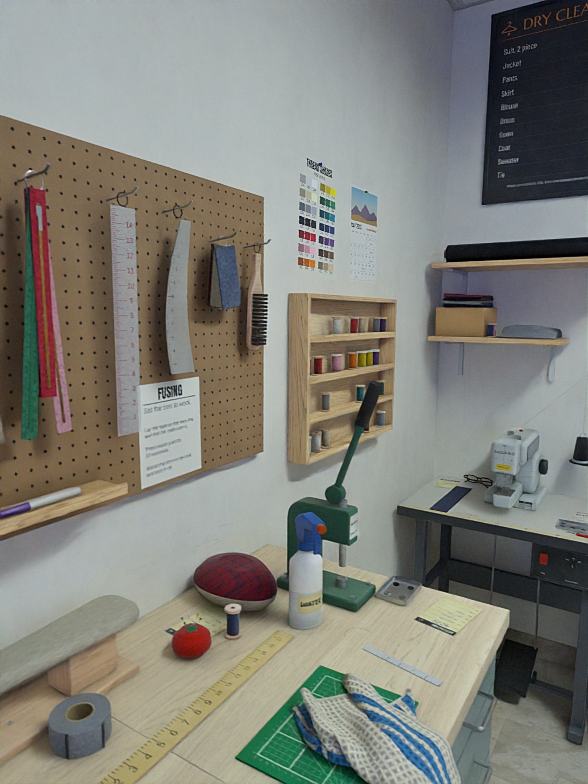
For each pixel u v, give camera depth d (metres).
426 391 2.491
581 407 2.301
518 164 2.323
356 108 1.731
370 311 1.910
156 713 0.851
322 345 1.650
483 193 2.400
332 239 1.659
